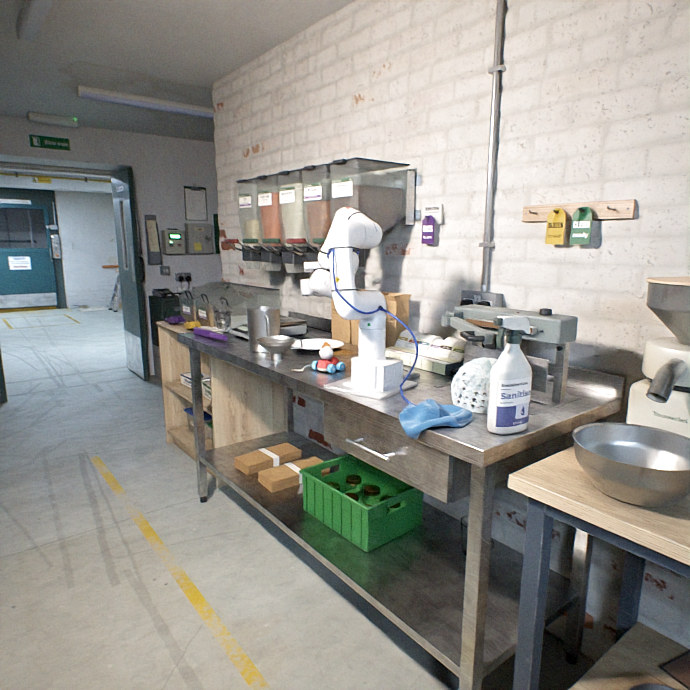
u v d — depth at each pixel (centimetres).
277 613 184.5
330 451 261.9
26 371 529.6
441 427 121.2
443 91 184.3
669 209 132.1
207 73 306.8
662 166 132.1
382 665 162.0
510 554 175.5
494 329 145.6
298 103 255.0
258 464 237.1
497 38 161.6
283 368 177.9
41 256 995.9
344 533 184.5
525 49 157.6
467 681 126.1
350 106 225.0
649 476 87.3
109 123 436.2
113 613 184.2
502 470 131.5
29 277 989.3
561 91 150.8
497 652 133.3
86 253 1040.3
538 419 127.0
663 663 133.1
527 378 115.9
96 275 1058.3
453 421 120.9
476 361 136.1
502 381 113.5
